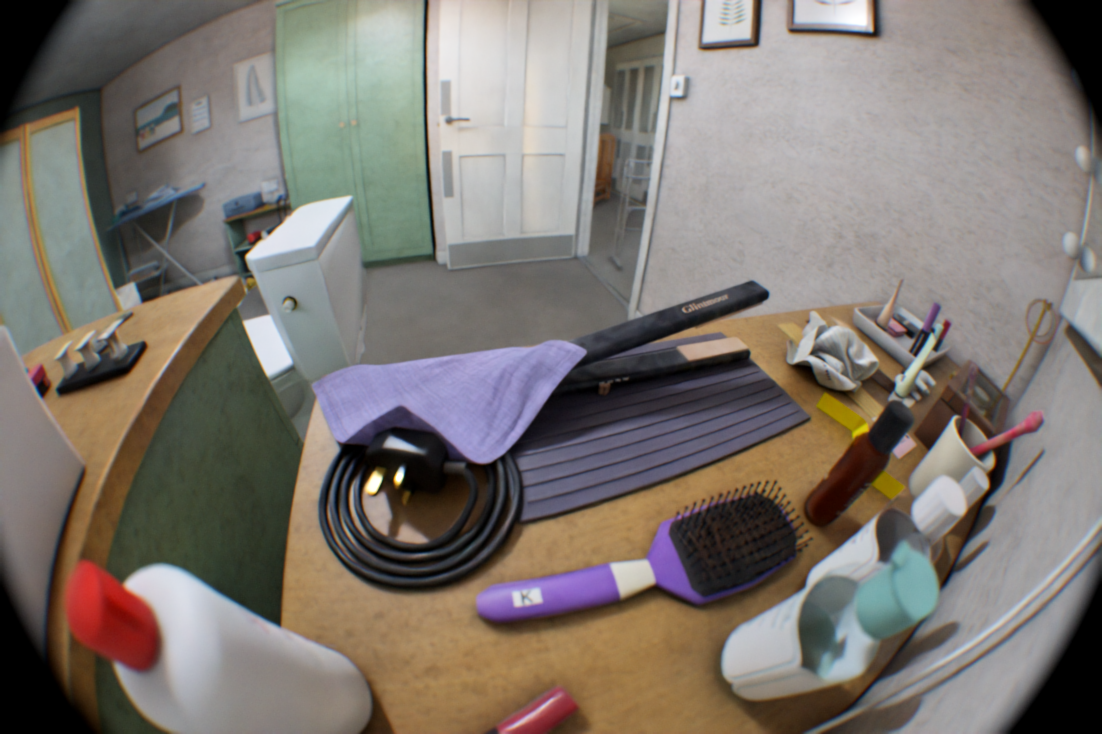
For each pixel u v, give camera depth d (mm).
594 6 1582
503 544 217
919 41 275
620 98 4411
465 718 122
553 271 2413
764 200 934
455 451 243
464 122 1831
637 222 3639
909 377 304
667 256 1508
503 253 2423
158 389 133
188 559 127
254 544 214
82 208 572
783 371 385
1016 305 271
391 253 2345
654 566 196
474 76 1677
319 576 177
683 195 1315
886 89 431
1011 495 121
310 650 99
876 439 169
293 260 569
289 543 191
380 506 230
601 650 161
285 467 313
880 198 564
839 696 104
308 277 608
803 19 534
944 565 151
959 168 335
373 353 1582
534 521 232
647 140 4051
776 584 185
